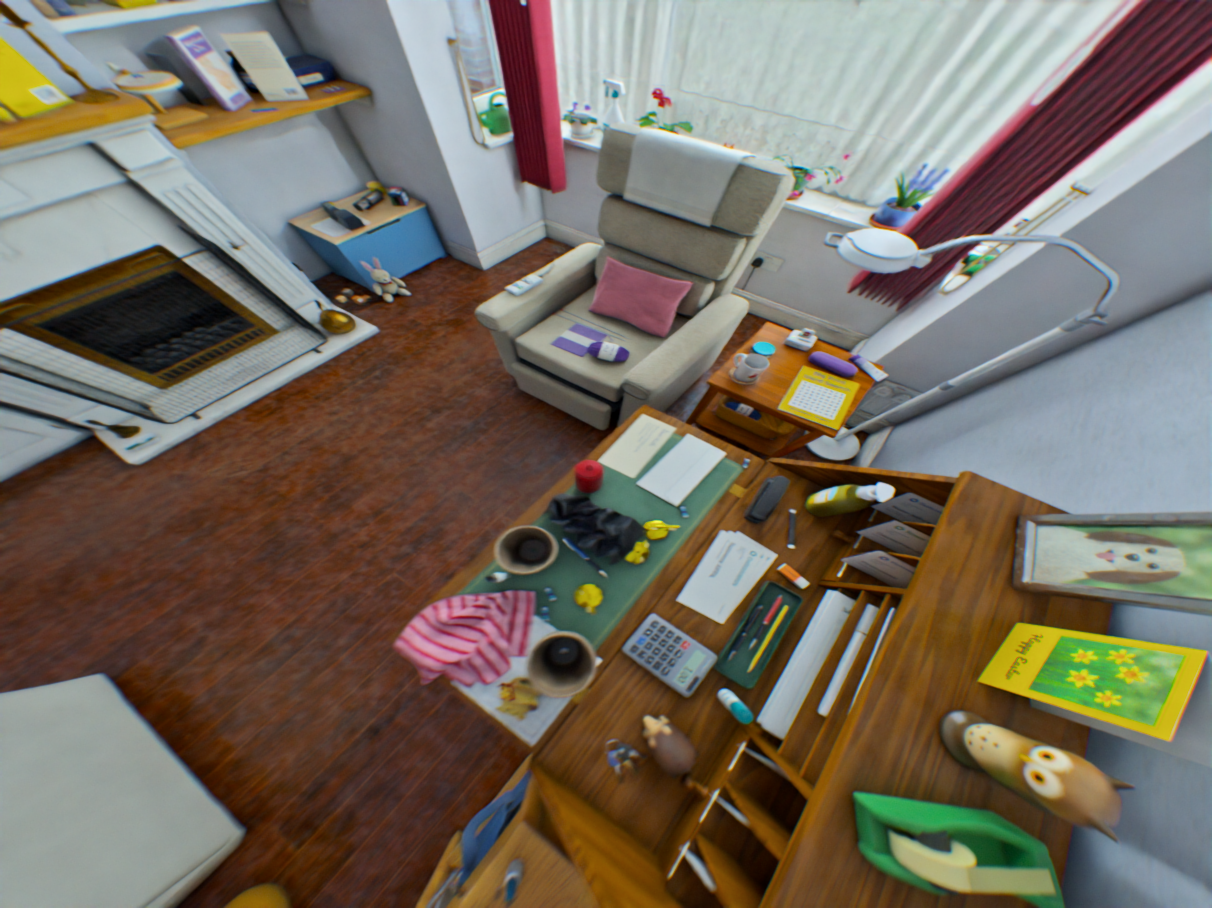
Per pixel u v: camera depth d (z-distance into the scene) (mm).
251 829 1053
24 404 1423
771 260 1873
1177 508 563
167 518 1504
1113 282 766
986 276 1103
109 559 1418
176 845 890
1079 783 328
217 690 1216
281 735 1161
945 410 1394
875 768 421
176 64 1396
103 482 1577
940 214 1261
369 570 1419
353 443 1701
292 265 1841
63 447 1644
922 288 1478
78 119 1034
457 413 1799
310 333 1999
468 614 713
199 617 1324
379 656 1275
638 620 729
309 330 2011
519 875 620
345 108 1784
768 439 1555
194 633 1298
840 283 1797
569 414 1811
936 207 1235
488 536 1496
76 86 1101
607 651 701
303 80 1546
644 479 882
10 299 1266
